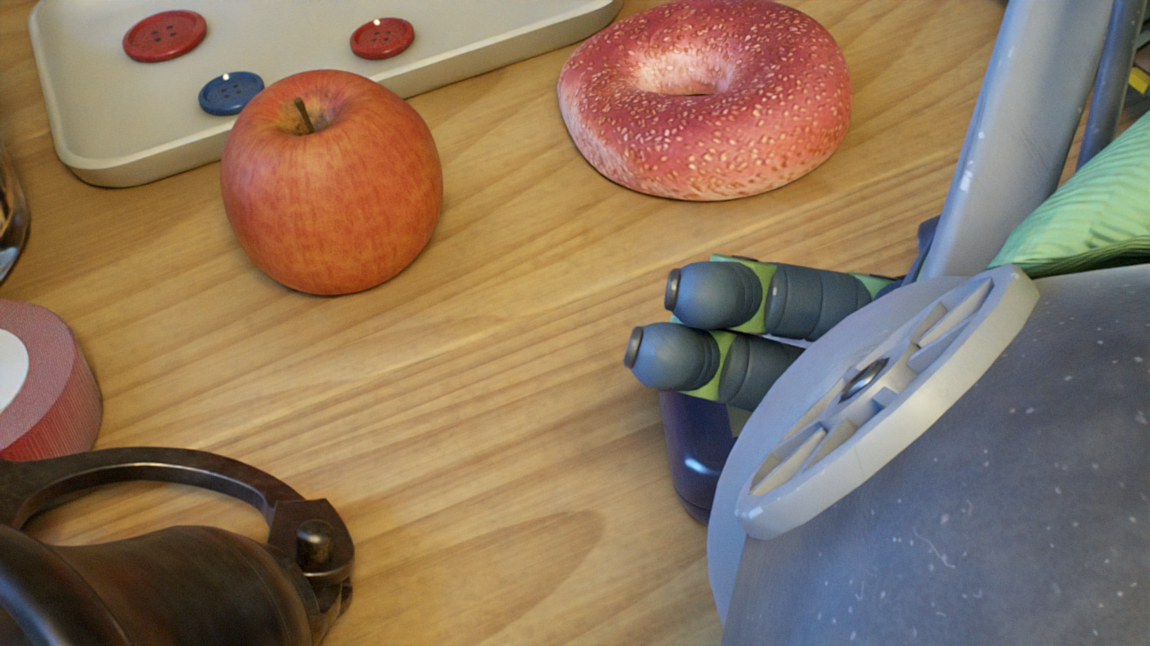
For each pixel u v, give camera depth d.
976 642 0.130
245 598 0.385
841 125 0.539
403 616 0.439
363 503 0.470
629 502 0.455
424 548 0.454
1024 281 0.151
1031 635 0.128
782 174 0.531
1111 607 0.126
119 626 0.346
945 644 0.131
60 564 0.349
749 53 0.552
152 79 0.637
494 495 0.464
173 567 0.381
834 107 0.536
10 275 0.569
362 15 0.648
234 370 0.518
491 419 0.486
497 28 0.627
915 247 0.512
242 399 0.508
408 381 0.502
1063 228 0.160
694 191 0.533
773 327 0.380
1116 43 0.195
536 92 0.600
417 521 0.462
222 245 0.564
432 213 0.523
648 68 0.570
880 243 0.515
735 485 0.196
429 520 0.461
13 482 0.444
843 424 0.153
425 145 0.519
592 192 0.554
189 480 0.461
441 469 0.475
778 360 0.384
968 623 0.130
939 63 0.577
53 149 0.620
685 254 0.526
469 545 0.453
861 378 0.156
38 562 0.345
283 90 0.522
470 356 0.506
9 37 0.684
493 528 0.456
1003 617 0.129
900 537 0.137
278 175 0.498
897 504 0.139
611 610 0.430
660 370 0.357
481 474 0.471
